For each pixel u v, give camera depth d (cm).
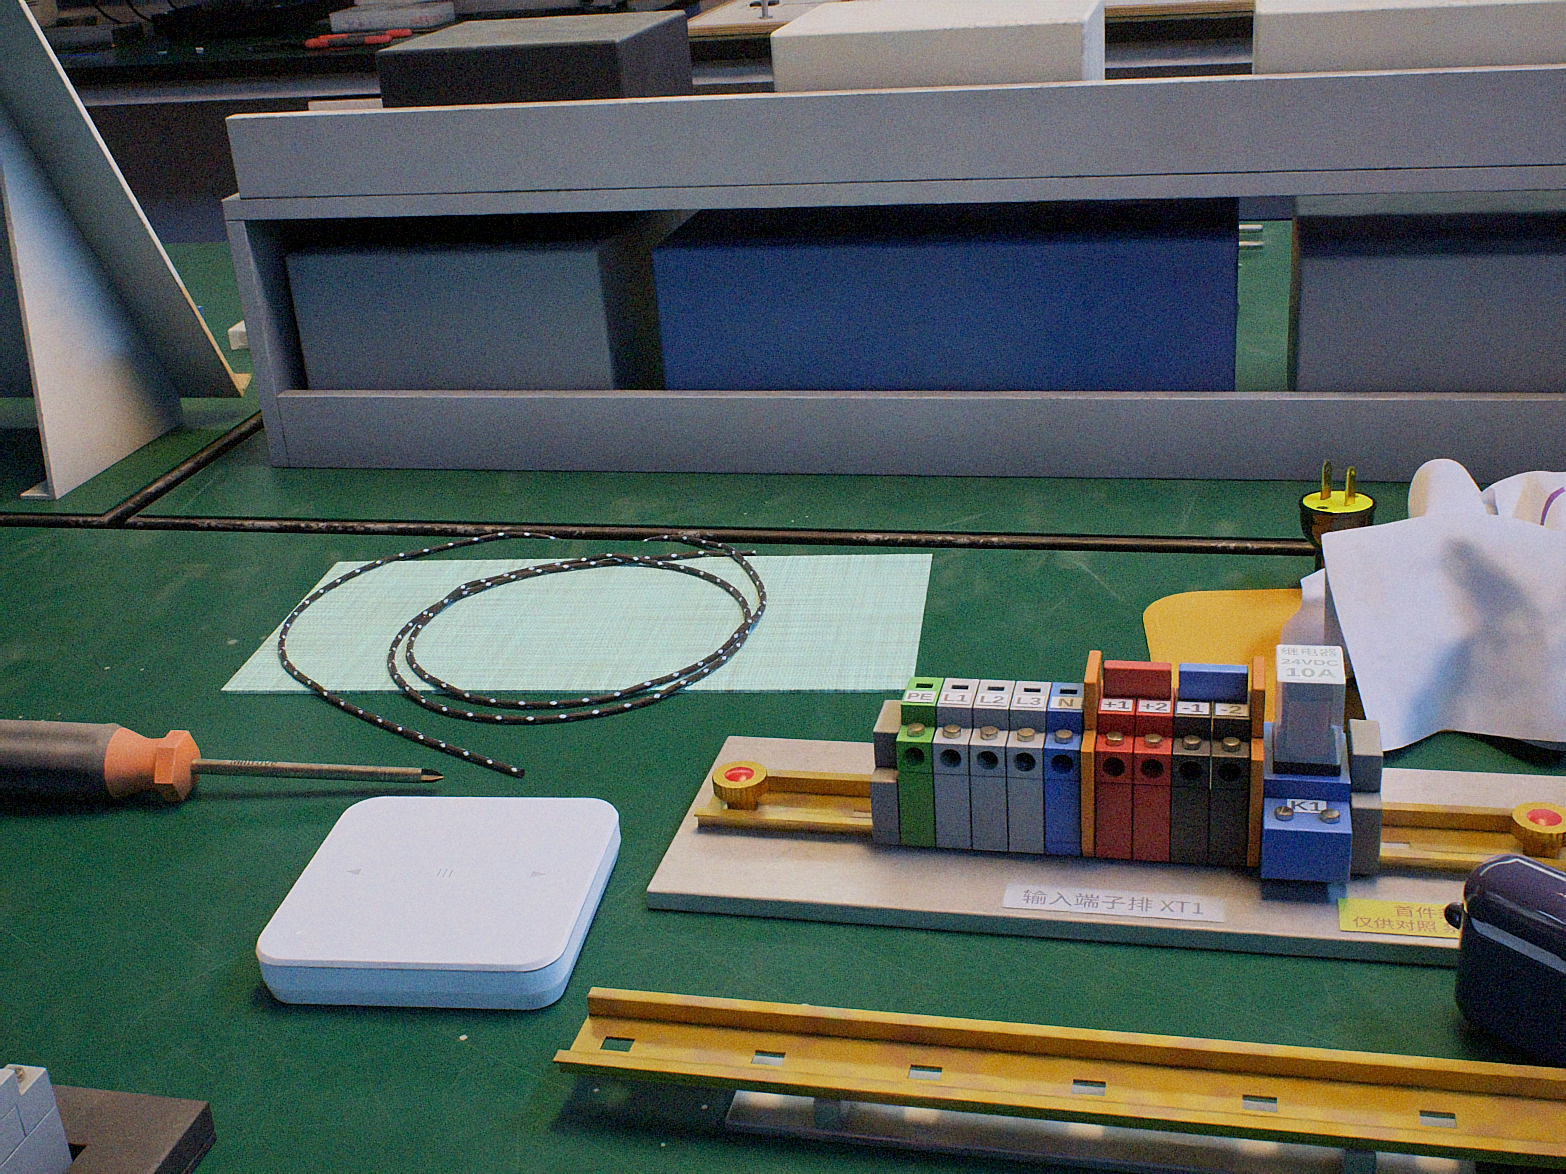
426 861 61.8
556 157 96.1
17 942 62.5
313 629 85.0
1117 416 94.7
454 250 101.4
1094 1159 48.4
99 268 108.8
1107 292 93.5
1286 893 58.3
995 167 91.0
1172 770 58.7
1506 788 63.2
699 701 75.7
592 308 100.5
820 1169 49.3
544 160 96.3
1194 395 93.7
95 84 305.3
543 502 99.1
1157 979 56.0
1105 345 94.6
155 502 103.8
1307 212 99.3
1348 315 91.1
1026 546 89.8
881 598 83.6
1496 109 84.5
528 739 73.6
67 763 69.7
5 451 114.9
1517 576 66.3
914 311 96.3
